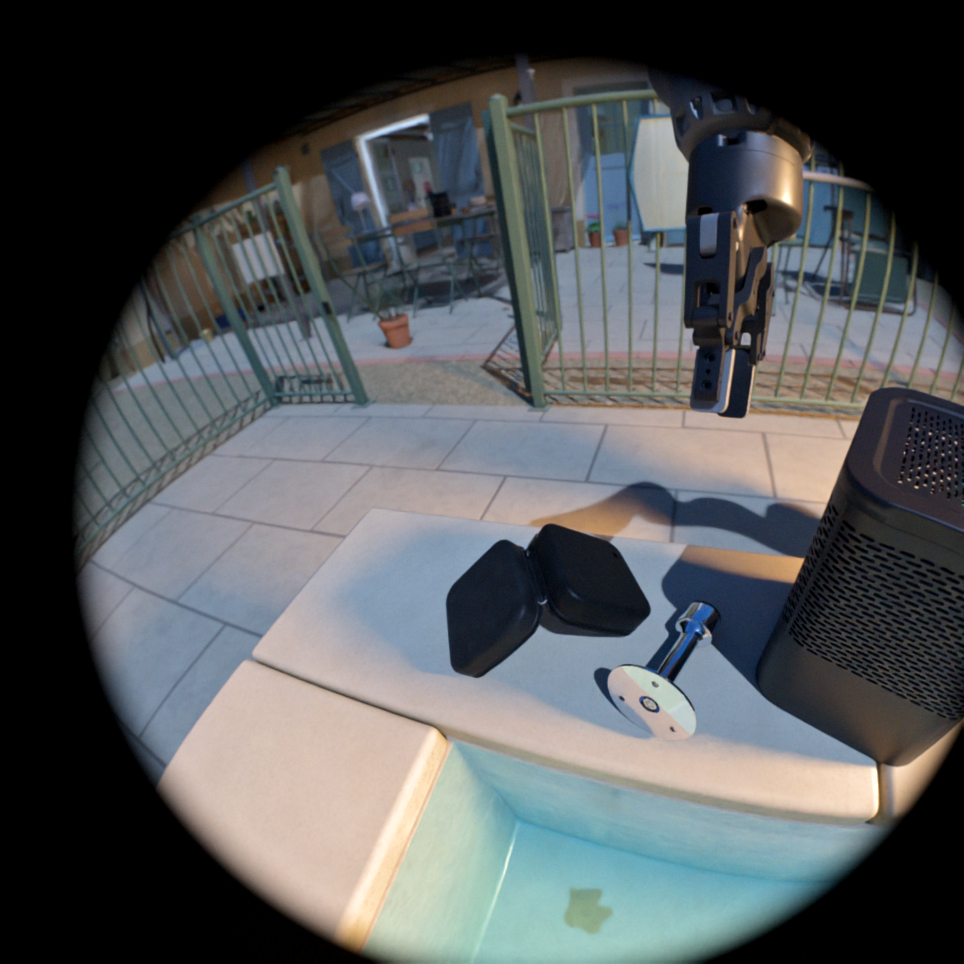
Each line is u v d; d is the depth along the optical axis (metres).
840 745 0.271
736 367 0.284
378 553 0.496
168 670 1.014
